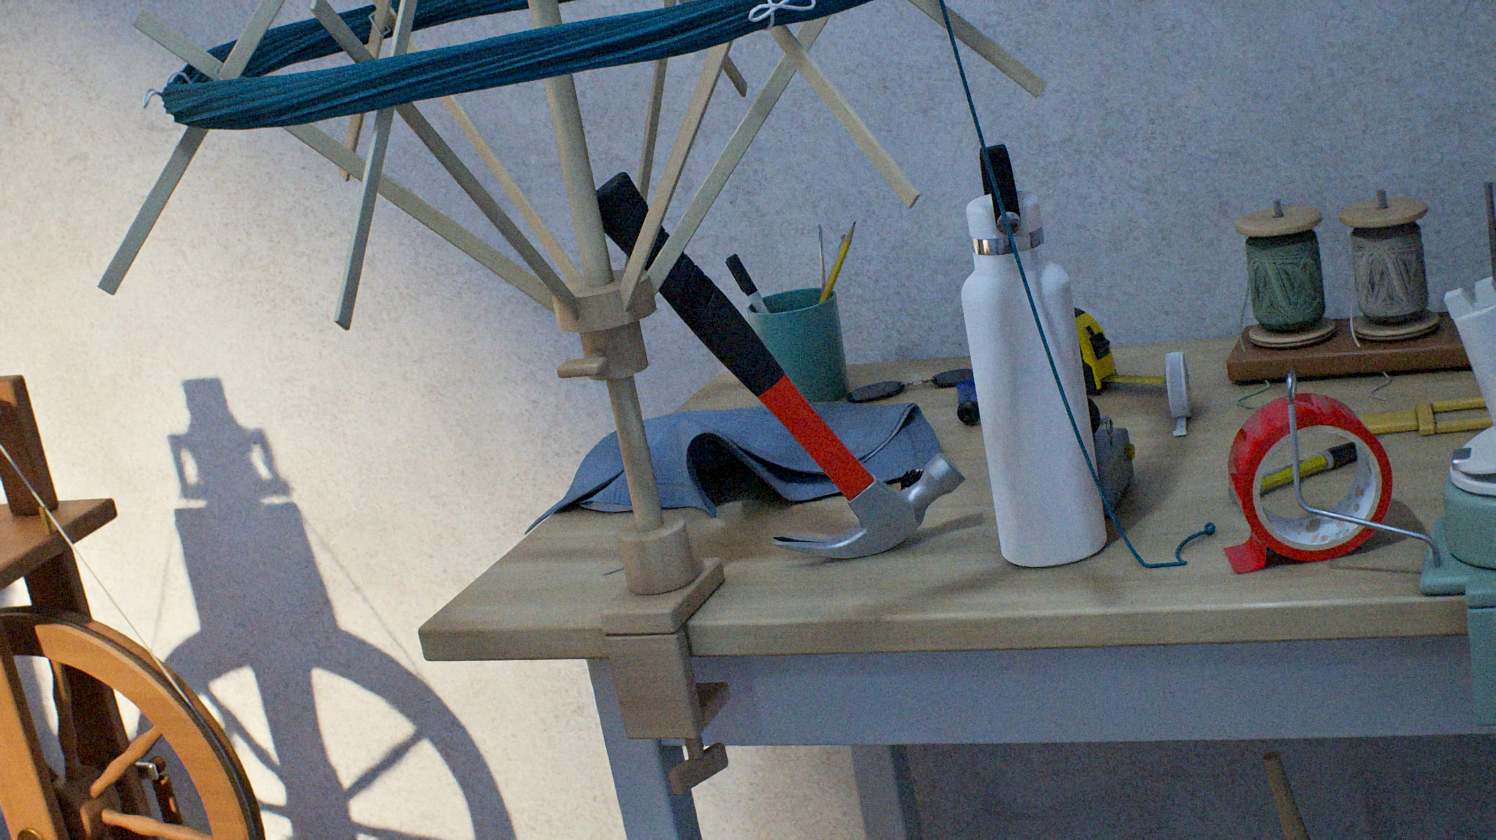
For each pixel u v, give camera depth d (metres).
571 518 1.816
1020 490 1.515
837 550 1.607
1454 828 2.087
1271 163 1.941
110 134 2.352
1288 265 1.805
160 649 2.566
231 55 1.435
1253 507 1.439
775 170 2.105
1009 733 1.592
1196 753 2.155
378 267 2.290
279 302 2.347
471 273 2.254
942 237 2.070
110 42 2.314
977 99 2.014
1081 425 1.510
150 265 2.390
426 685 2.447
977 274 1.496
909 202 1.259
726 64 1.751
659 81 1.609
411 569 2.402
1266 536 1.444
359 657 2.467
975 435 1.835
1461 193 1.891
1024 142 2.013
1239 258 1.979
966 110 2.021
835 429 1.877
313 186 2.285
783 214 2.117
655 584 1.559
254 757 2.571
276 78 1.275
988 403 1.509
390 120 1.271
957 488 1.718
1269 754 1.801
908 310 2.106
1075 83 1.978
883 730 1.627
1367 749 2.092
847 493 1.599
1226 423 1.749
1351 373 1.795
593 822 2.431
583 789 2.421
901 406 1.888
